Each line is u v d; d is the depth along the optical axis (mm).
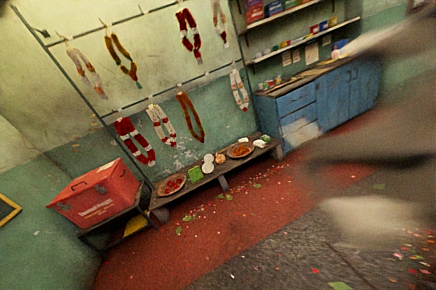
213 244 1251
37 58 1233
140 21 1346
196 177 1652
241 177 1838
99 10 1244
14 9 999
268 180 1640
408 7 1454
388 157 68
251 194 1559
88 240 1408
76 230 1423
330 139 100
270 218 1268
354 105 1885
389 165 69
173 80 1592
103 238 1658
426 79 67
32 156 1366
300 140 131
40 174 1358
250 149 1781
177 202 1863
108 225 1807
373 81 1838
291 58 1909
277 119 1626
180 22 1250
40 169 1378
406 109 70
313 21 1826
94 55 1333
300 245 1028
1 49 1158
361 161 92
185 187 1603
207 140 1957
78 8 1205
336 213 81
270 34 1727
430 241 831
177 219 1626
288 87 1541
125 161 1736
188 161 1981
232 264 1076
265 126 1934
